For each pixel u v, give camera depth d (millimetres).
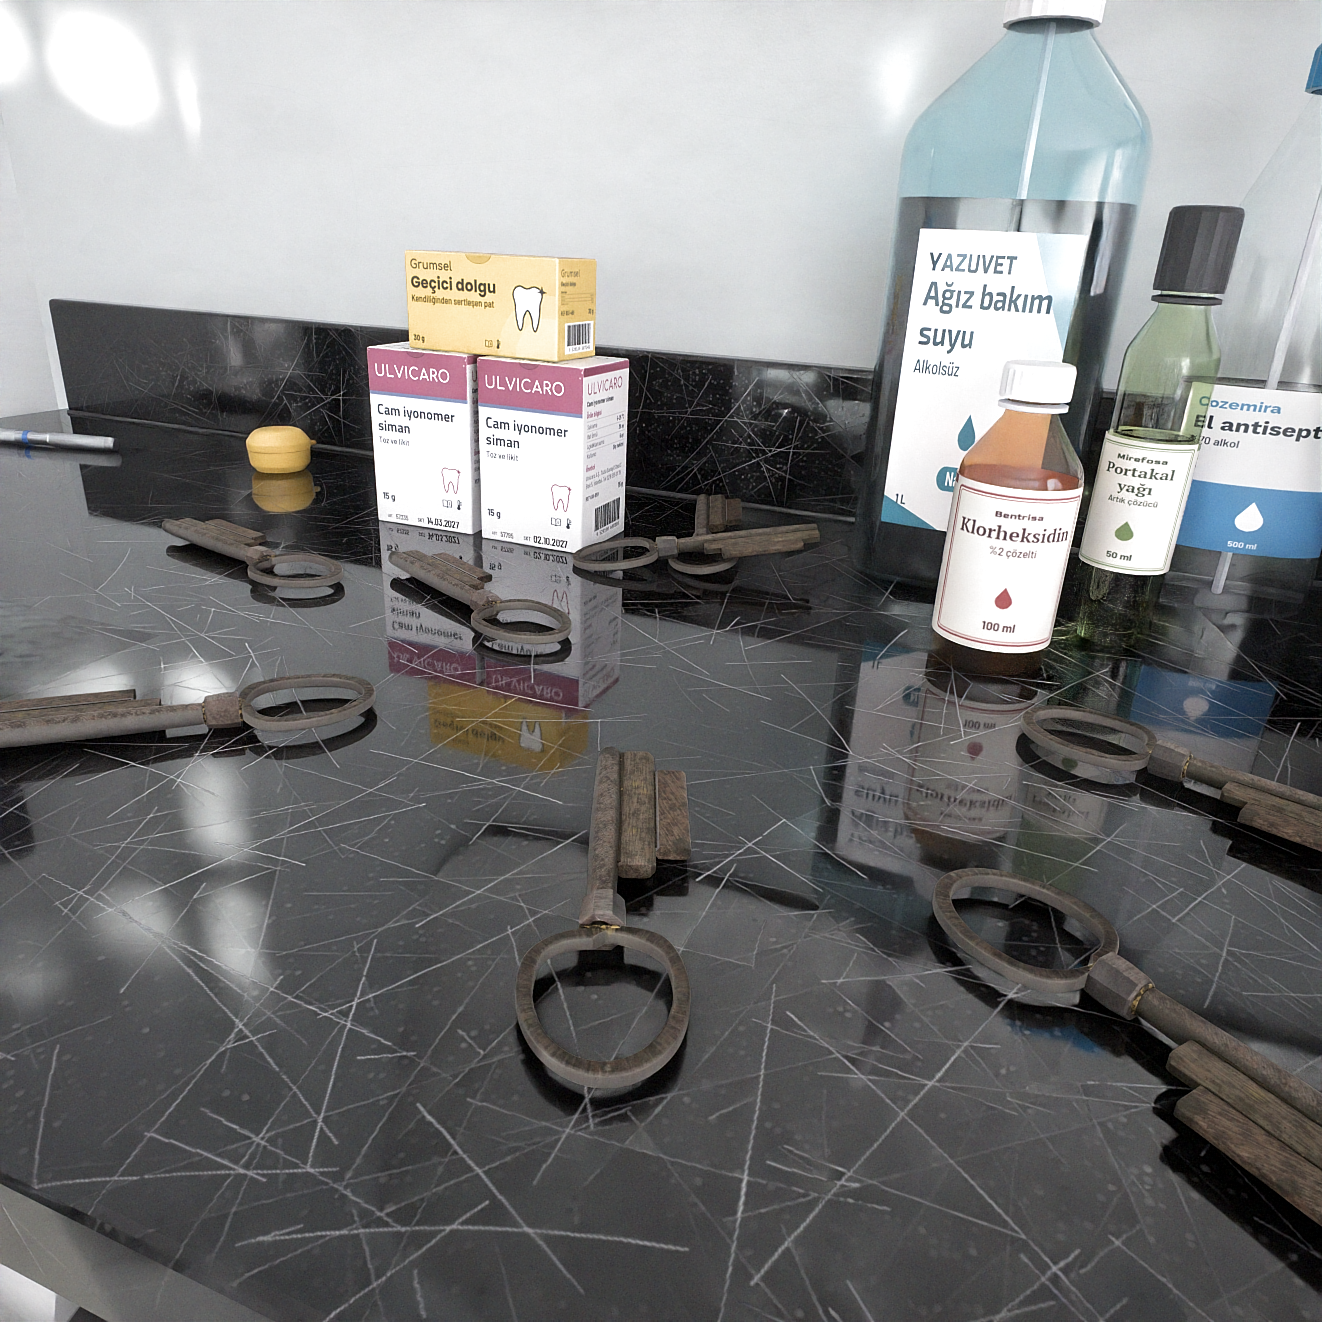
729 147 550
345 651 365
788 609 429
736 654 379
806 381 557
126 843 247
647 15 542
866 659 381
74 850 243
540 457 479
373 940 217
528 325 467
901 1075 189
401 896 232
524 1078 184
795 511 584
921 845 262
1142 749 320
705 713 330
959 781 295
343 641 374
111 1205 156
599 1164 167
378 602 414
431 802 271
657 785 270
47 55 695
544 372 462
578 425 465
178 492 566
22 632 366
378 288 663
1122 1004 202
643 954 217
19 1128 169
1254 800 278
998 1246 157
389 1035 192
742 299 577
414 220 636
